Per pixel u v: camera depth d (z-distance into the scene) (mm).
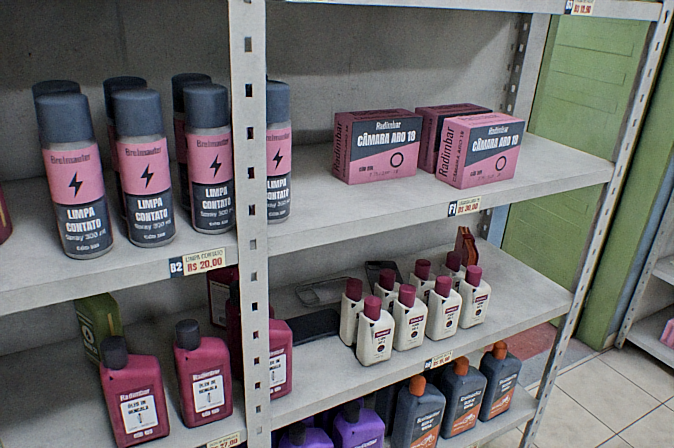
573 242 2252
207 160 600
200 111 575
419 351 970
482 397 1197
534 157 1034
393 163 856
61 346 923
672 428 1870
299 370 905
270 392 817
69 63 755
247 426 777
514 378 1237
